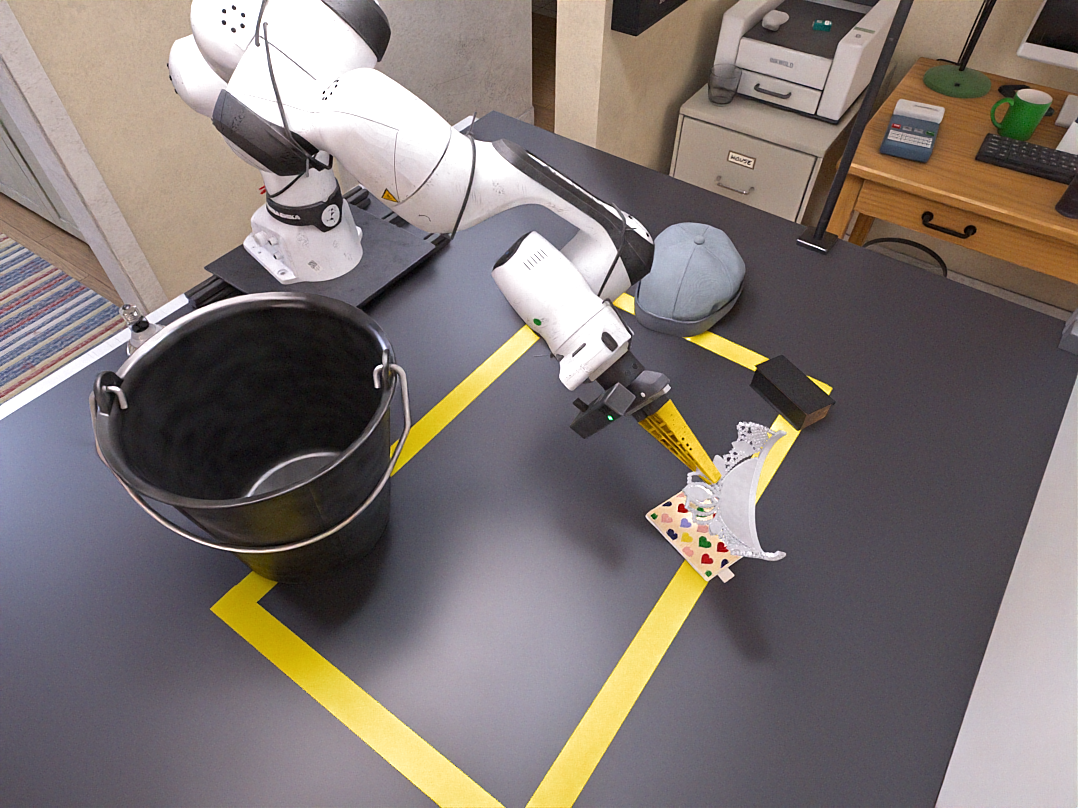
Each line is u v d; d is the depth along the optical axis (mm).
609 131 1724
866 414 1071
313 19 689
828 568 905
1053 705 605
